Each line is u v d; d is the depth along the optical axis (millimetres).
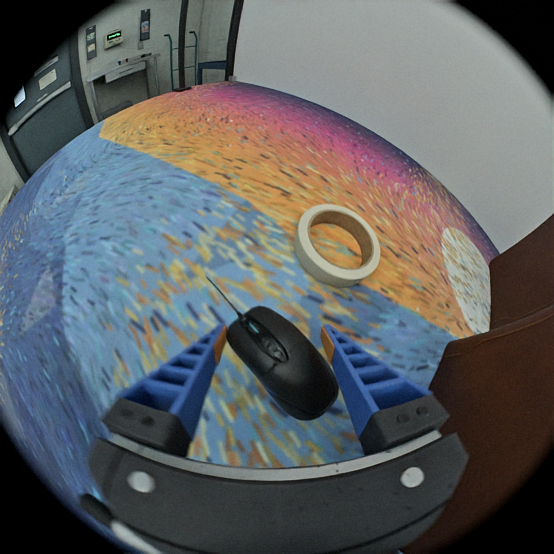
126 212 187
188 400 50
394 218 272
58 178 187
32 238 126
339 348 84
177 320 152
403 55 210
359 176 305
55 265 131
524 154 147
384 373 66
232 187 232
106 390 104
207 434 114
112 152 237
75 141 255
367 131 459
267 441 121
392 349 177
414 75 245
